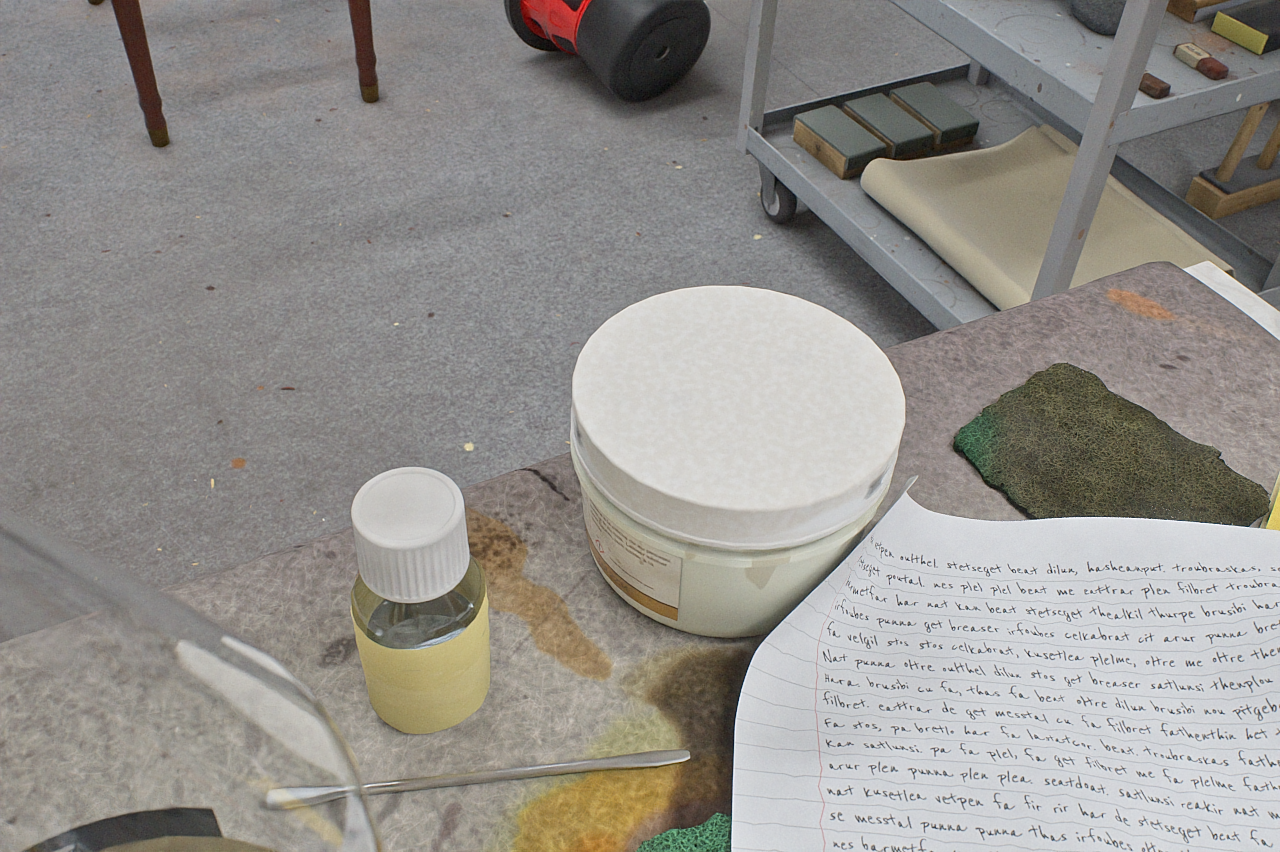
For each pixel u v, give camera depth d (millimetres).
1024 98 1927
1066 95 1246
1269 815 358
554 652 392
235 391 1587
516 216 1887
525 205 1909
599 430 364
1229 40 1386
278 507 1447
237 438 1526
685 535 355
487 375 1625
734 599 376
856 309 1751
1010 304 1526
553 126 2080
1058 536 427
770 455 359
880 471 359
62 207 1865
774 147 1832
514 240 1843
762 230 1882
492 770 358
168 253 1792
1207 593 404
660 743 370
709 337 396
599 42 2022
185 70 2174
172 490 1461
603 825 350
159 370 1611
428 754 365
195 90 2126
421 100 2127
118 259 1778
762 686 378
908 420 473
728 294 412
